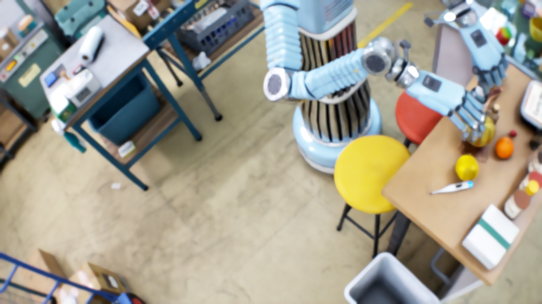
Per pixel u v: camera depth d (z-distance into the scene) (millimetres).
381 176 1219
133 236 2058
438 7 2365
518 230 707
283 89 889
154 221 2073
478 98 676
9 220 2408
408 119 1295
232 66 2514
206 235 1954
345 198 1227
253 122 2235
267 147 2126
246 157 2128
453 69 1292
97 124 1999
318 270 1722
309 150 1798
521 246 1474
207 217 2004
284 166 2041
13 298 2046
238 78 2443
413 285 1202
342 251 1738
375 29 2379
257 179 2043
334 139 1698
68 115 1495
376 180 1217
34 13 2426
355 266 1686
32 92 2525
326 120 1593
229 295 1764
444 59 1296
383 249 1689
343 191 1233
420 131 1260
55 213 2302
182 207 2072
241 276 1799
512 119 893
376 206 1175
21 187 2538
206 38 2108
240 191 2033
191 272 1870
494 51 677
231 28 2113
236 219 1958
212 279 1825
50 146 2654
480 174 850
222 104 2365
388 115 2034
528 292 1350
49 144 2670
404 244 1672
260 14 2126
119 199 2211
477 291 1451
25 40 2203
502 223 729
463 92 662
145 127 2050
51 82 1691
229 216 1976
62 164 2510
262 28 2070
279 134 2149
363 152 1279
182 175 2177
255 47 2554
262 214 1936
